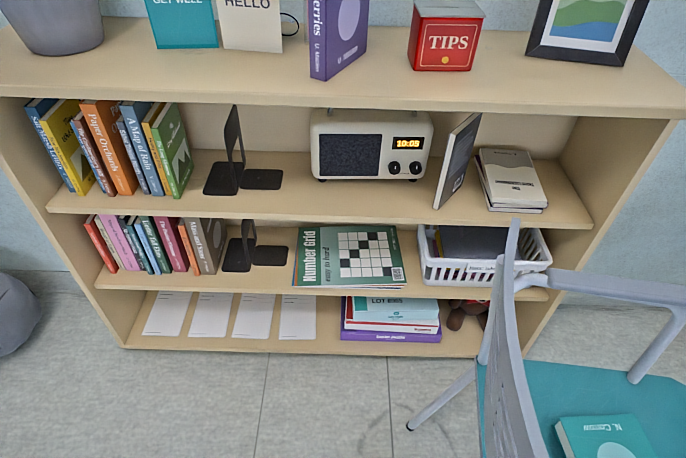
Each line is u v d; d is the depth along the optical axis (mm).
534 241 1187
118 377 1272
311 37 635
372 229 1222
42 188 887
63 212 903
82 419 1183
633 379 823
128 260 1083
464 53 691
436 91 662
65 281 1455
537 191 911
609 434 728
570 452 719
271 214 899
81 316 1417
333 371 1305
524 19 847
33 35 676
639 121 781
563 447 740
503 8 833
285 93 644
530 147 1044
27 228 1284
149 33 791
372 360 1335
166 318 1316
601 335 1424
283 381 1278
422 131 880
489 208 920
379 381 1287
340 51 676
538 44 749
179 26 721
